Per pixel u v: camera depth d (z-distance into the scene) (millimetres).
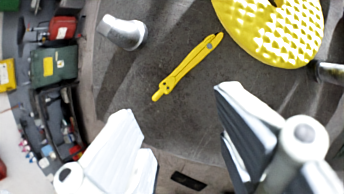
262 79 115
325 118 68
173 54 151
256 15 82
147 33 155
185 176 1266
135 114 199
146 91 179
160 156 1357
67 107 1756
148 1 145
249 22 88
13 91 738
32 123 1147
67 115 1748
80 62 1625
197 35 134
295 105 98
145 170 63
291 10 58
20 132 849
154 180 68
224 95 50
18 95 846
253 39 91
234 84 55
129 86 190
